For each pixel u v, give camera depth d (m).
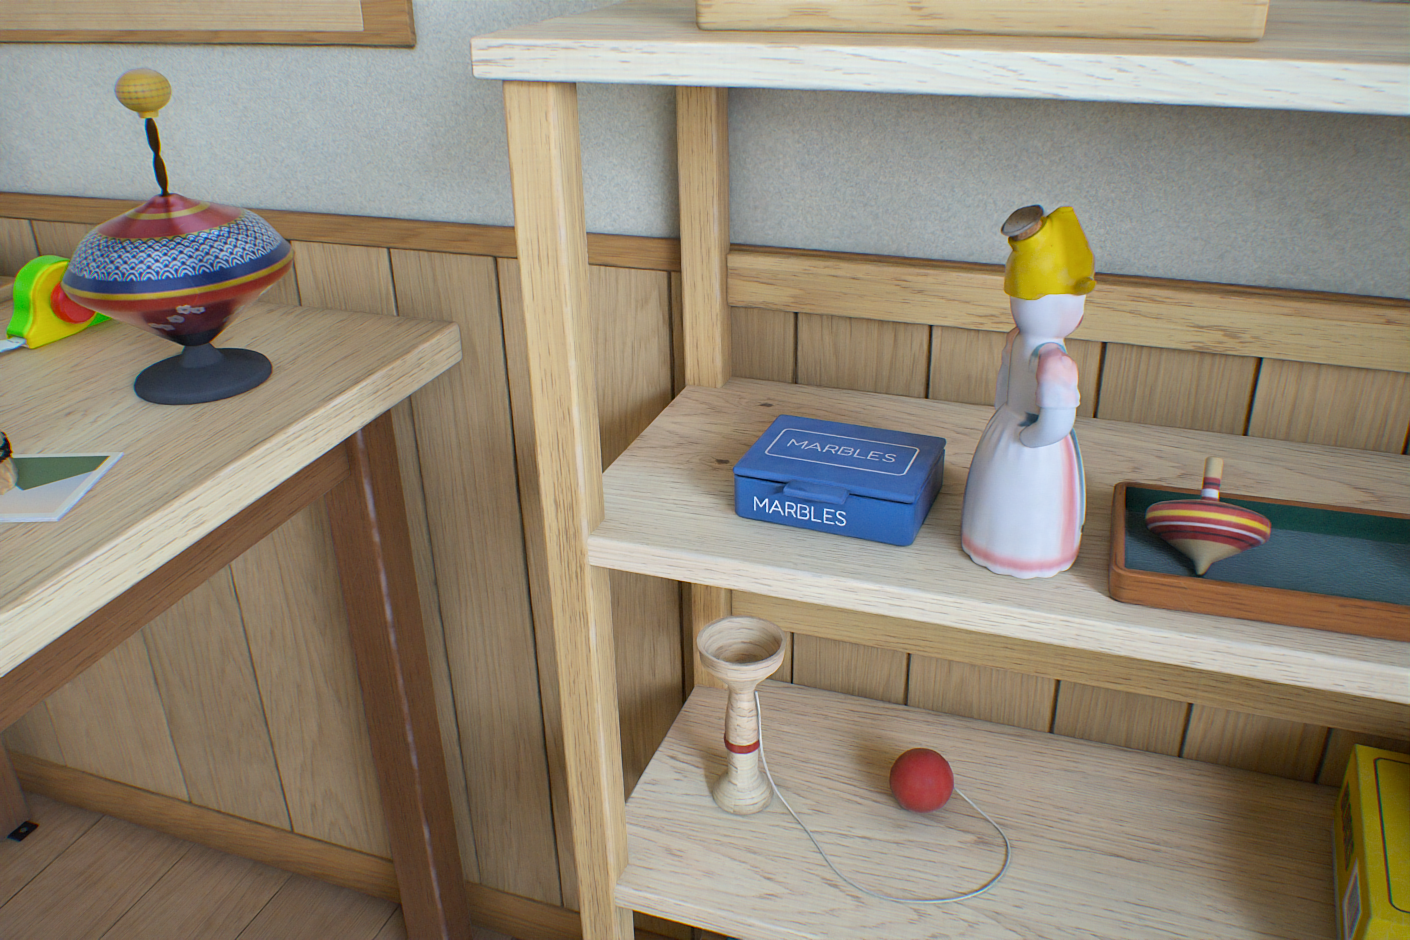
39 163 1.123
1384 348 0.774
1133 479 0.784
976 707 1.020
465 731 1.253
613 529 0.739
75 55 1.054
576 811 0.837
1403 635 0.607
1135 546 0.696
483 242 0.985
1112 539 0.679
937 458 0.743
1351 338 0.778
